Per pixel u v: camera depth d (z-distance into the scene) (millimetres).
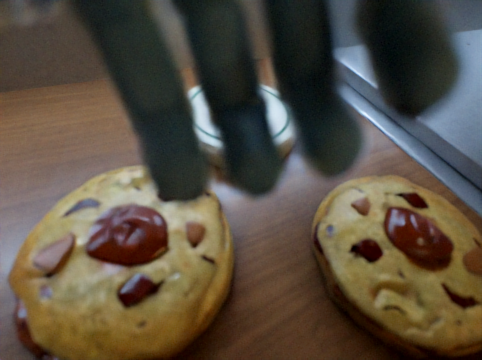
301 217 179
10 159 184
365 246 138
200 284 124
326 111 51
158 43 59
